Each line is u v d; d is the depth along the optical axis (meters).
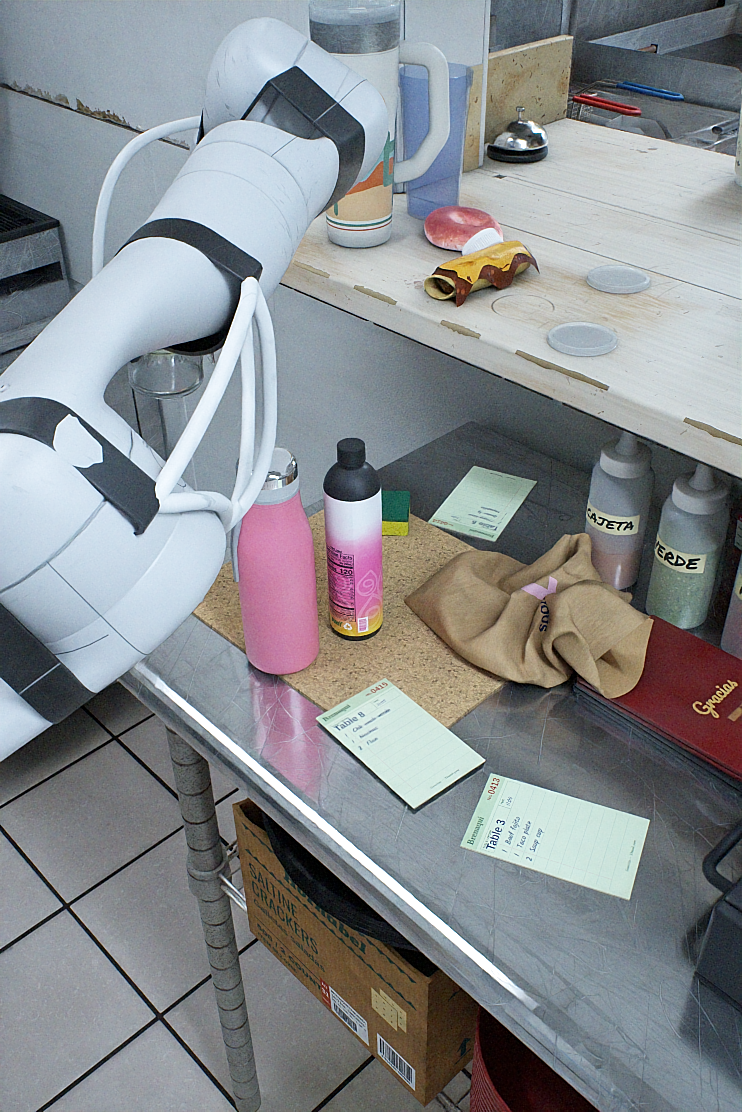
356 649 1.038
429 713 0.966
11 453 0.373
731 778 0.888
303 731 0.956
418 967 1.079
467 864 0.837
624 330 1.018
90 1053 1.796
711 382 0.930
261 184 0.515
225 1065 1.775
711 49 3.644
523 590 1.023
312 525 1.208
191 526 0.419
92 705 2.463
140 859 2.113
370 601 1.019
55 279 2.049
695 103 3.139
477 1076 0.928
